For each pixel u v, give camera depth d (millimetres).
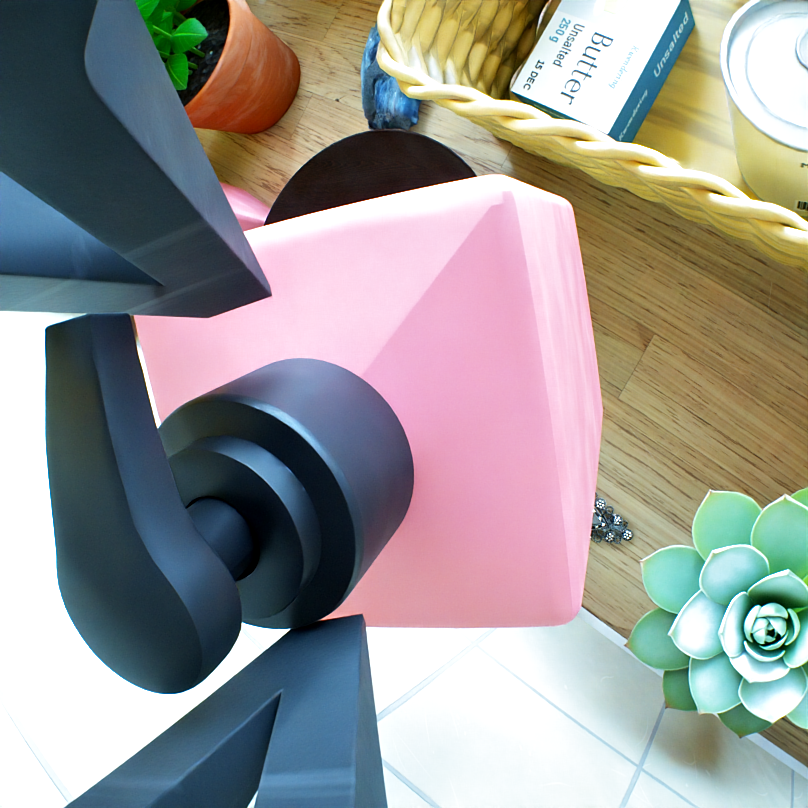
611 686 307
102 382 58
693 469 335
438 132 410
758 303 314
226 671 208
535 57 327
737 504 238
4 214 54
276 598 79
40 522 223
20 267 55
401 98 399
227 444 78
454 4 305
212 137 520
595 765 242
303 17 469
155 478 61
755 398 317
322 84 459
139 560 57
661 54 302
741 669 225
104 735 158
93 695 169
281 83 448
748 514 237
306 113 467
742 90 215
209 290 77
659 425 345
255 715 67
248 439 79
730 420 324
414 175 397
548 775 226
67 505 60
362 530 79
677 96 324
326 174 411
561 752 243
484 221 94
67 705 160
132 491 58
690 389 335
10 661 161
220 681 202
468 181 96
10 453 248
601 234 359
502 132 327
